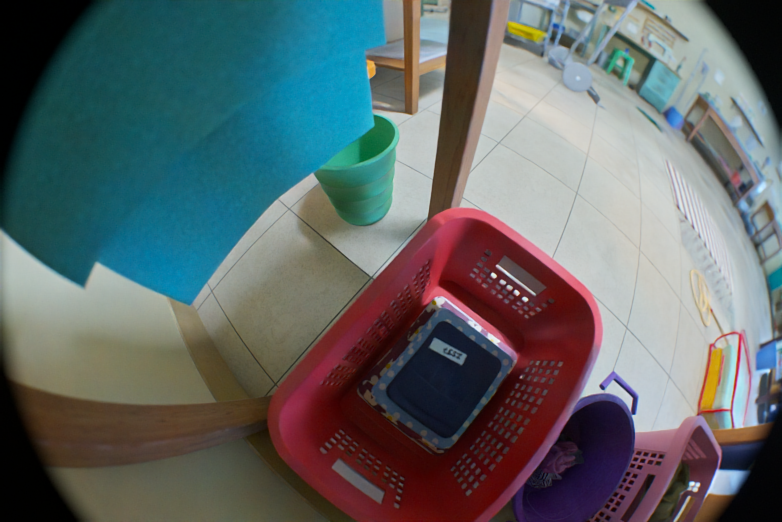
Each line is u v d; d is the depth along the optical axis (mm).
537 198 554
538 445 180
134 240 112
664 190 610
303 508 209
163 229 137
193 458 149
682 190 625
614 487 152
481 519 145
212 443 170
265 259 504
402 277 276
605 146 692
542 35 1056
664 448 129
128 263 113
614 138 736
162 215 131
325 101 205
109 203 65
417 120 696
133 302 241
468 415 263
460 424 259
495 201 549
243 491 166
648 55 902
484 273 360
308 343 428
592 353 212
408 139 652
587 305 239
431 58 638
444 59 639
